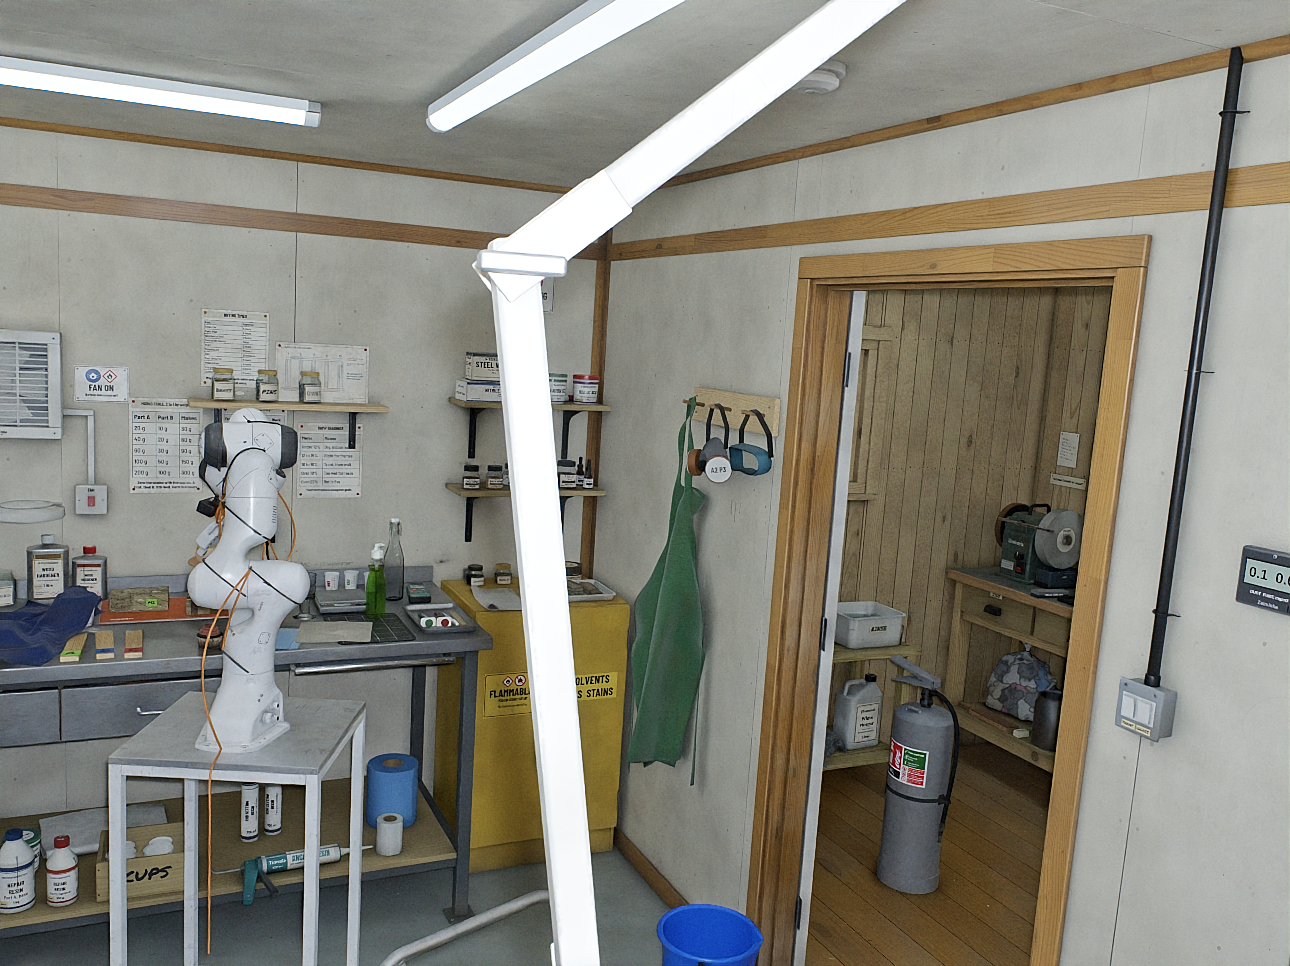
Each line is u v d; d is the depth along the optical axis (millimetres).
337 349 3533
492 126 2700
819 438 2756
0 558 3214
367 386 3593
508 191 3695
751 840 2993
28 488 3217
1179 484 1739
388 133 2898
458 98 2270
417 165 3462
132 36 2017
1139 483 1835
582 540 4016
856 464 4526
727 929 2930
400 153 3234
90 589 3250
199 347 3356
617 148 2906
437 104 2418
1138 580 1838
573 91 2246
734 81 436
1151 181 1806
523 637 3488
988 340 4700
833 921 3410
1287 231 1598
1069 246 1949
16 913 2787
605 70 2049
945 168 2268
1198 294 1704
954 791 4484
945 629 4855
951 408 4671
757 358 2953
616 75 2083
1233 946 1682
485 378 3613
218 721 2324
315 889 2293
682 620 3244
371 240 3527
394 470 3677
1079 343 4704
